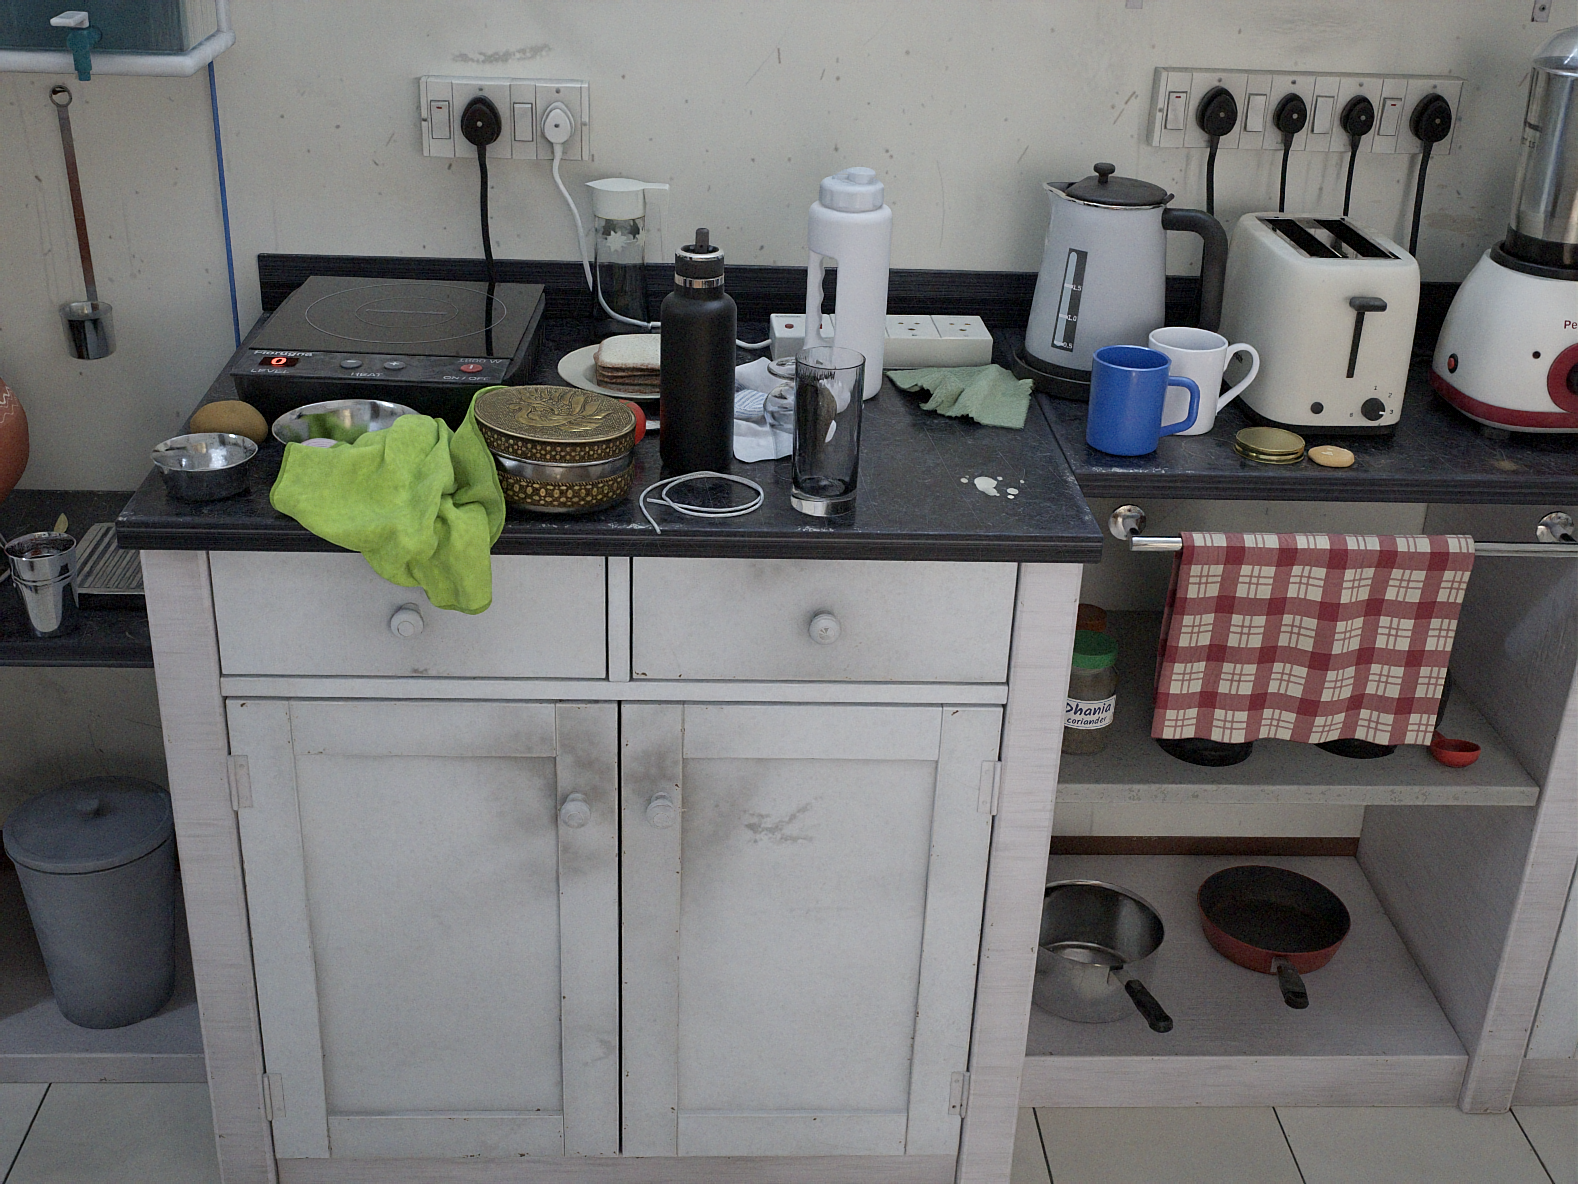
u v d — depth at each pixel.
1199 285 2.175
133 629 1.966
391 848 1.846
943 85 2.136
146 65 1.876
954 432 1.922
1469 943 2.255
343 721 1.770
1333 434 1.942
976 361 2.106
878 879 1.891
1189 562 1.834
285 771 1.791
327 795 1.815
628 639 1.747
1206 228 1.966
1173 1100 2.254
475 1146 2.010
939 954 1.927
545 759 1.809
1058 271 2.005
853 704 1.796
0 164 2.122
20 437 1.998
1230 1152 2.194
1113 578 2.428
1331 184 2.209
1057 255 2.004
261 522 1.648
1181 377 1.857
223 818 1.808
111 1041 2.228
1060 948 2.409
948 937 1.918
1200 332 1.963
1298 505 2.394
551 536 1.665
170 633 1.717
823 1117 2.016
